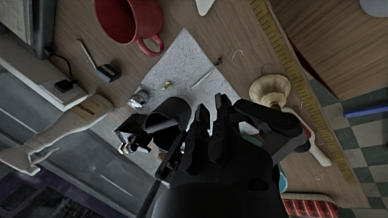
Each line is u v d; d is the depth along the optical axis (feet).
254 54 0.864
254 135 1.267
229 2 0.749
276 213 0.173
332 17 0.993
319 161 1.149
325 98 3.481
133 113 1.658
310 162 1.252
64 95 1.487
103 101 1.608
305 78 0.856
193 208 0.168
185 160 0.333
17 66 1.333
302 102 0.947
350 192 1.321
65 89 1.455
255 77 0.947
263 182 0.215
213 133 0.347
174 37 0.956
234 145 0.297
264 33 0.783
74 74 1.559
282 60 0.832
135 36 0.716
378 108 3.023
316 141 1.100
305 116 1.004
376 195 4.869
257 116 0.307
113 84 1.453
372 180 4.537
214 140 0.324
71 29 1.192
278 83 0.863
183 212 0.169
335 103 3.478
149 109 1.514
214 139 0.327
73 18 1.119
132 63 1.207
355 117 3.530
